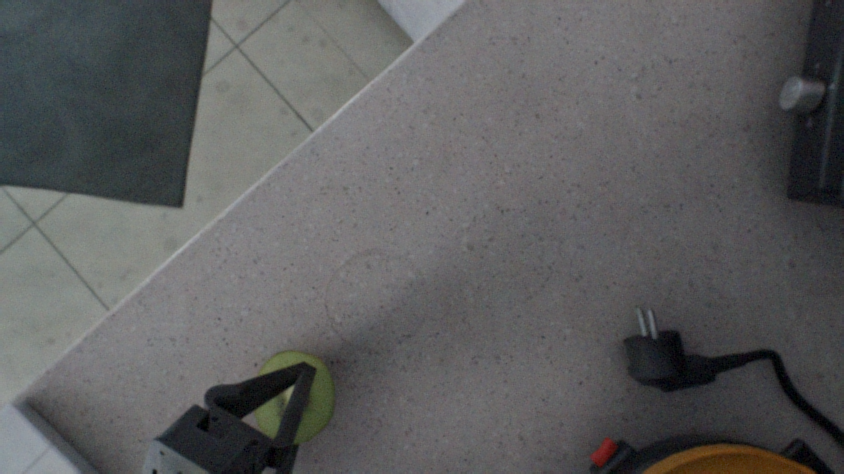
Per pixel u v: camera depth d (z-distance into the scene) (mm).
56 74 1329
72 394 414
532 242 417
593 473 384
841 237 417
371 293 416
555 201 418
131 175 1320
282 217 418
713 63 421
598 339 414
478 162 419
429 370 414
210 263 417
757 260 416
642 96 420
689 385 384
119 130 1324
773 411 412
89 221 1321
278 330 415
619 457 377
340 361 414
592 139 419
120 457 412
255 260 417
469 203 418
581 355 414
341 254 417
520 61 421
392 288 416
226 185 1323
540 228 417
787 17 422
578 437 412
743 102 420
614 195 418
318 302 416
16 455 396
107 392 414
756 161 419
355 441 412
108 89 1327
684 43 422
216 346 415
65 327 1313
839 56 371
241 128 1327
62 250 1319
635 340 393
